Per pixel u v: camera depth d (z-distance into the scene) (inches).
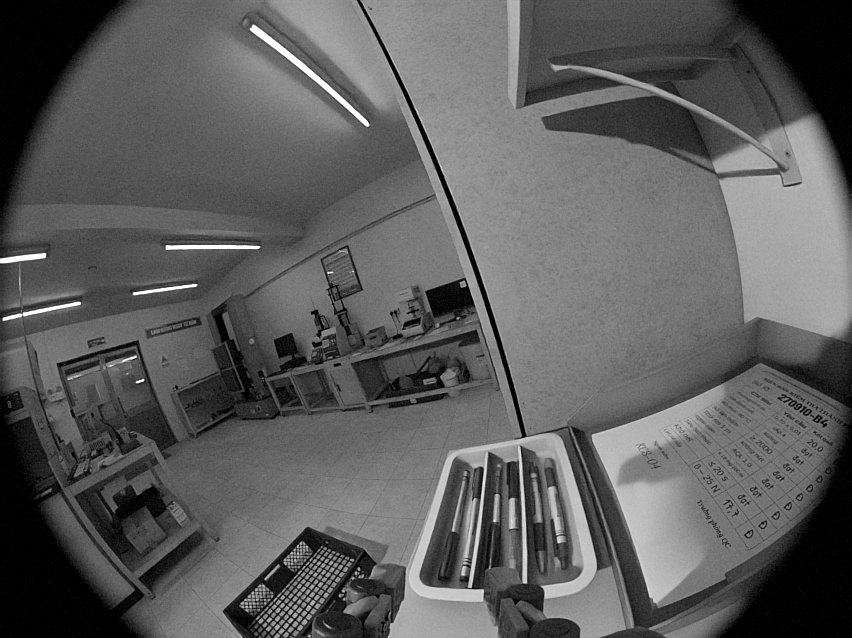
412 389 94.59
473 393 88.11
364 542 35.26
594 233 10.94
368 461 64.39
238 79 30.54
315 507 47.59
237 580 24.08
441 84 11.36
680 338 10.25
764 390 5.14
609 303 11.31
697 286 9.48
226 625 13.52
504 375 13.61
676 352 10.43
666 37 3.88
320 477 60.62
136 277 79.03
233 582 23.35
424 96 11.77
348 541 35.90
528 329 12.75
